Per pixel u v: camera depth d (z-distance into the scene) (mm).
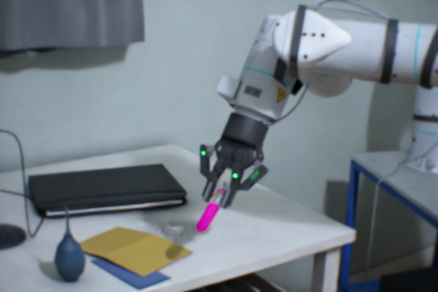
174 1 2013
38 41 1704
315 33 1188
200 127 2180
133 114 2040
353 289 2391
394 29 1153
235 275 1387
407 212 2852
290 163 2421
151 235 1475
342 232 1538
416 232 2926
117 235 1485
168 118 2109
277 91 1338
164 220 1581
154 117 2082
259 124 1341
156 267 1356
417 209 1916
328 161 2519
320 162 2498
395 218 2819
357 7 2403
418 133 2138
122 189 1680
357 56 1173
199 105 2157
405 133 2713
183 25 2051
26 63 1820
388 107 2619
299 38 1192
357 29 1179
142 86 2032
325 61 1197
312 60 1191
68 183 1706
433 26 1150
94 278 1312
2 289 1251
